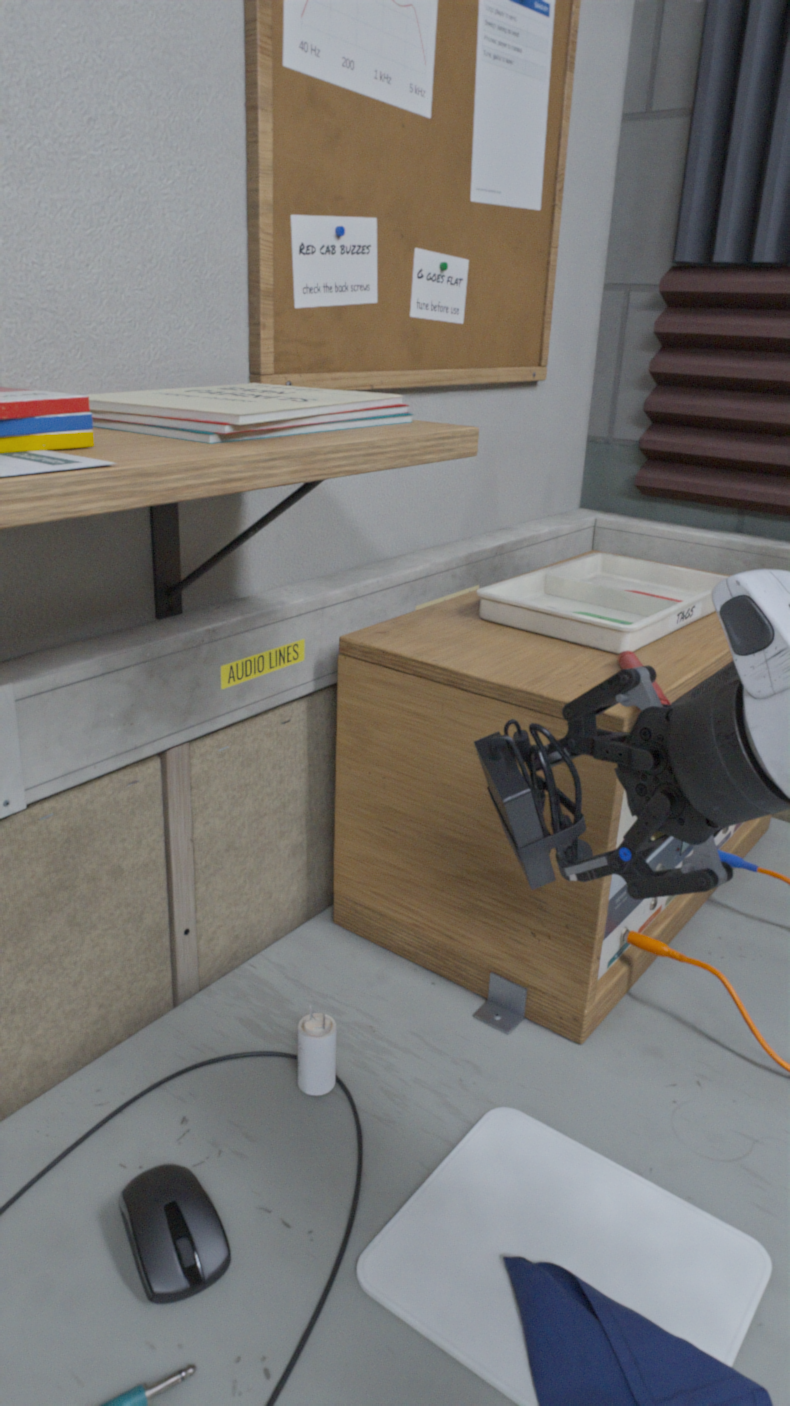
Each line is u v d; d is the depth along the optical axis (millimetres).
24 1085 821
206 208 795
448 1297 658
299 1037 813
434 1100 830
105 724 781
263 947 1040
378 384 997
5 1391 595
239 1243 695
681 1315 653
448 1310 650
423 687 896
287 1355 622
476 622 1003
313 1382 607
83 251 718
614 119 1264
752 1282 678
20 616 752
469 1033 909
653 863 972
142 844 860
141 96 724
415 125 951
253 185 816
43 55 659
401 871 978
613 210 1316
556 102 1132
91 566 793
